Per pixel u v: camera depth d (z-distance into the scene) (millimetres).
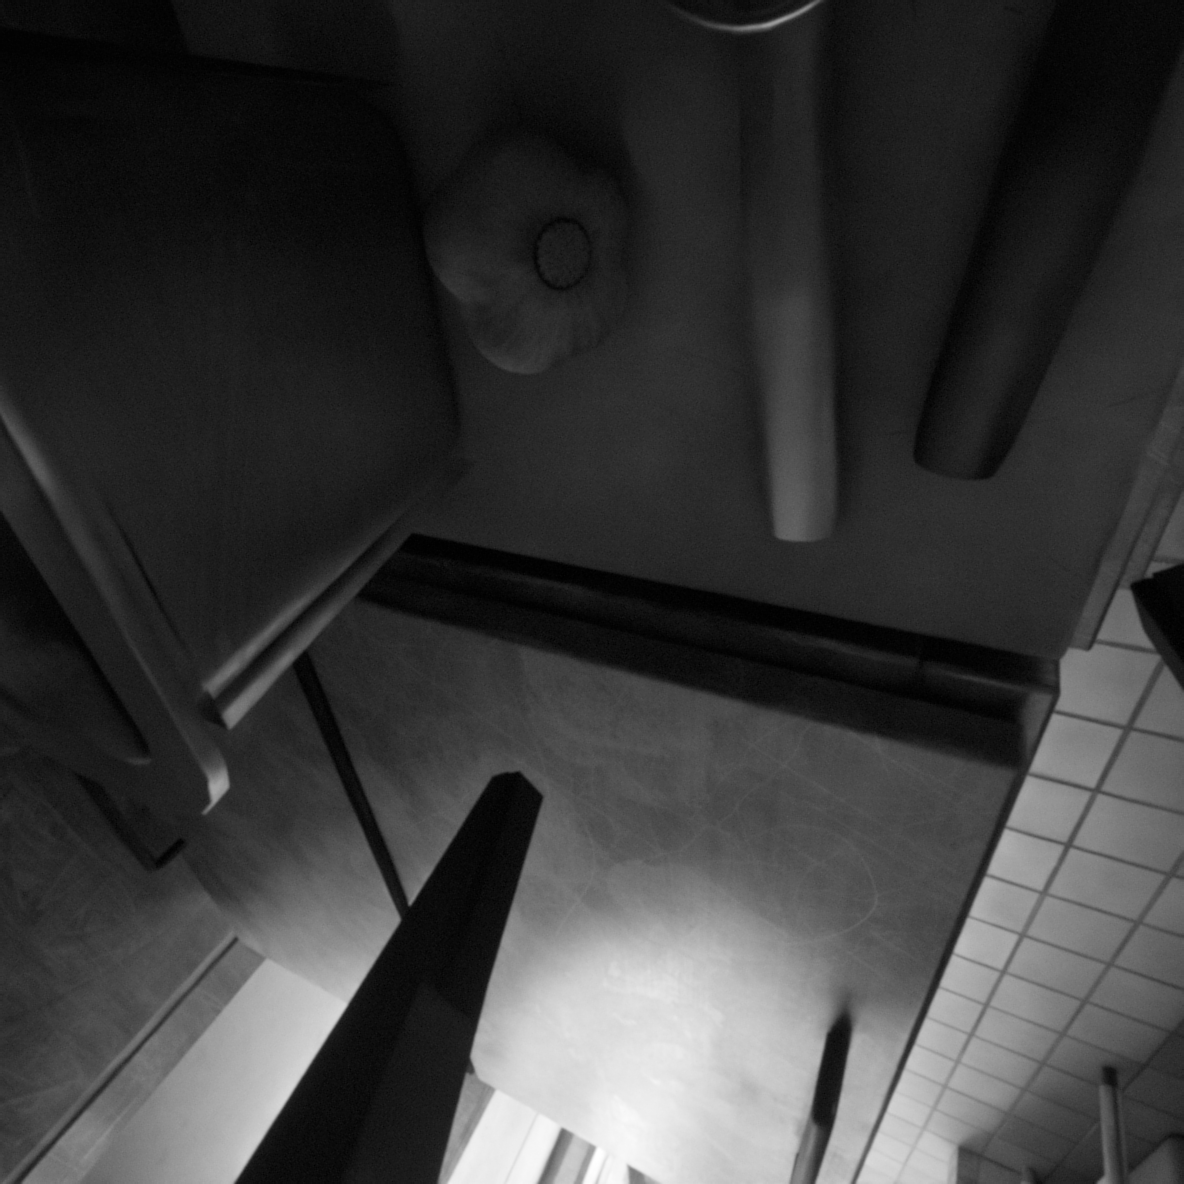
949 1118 2072
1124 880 1335
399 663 328
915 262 168
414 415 225
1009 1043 1756
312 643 354
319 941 646
